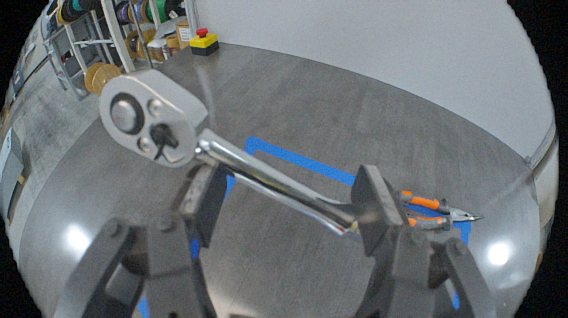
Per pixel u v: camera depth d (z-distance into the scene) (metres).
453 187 0.357
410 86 0.524
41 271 0.209
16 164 0.920
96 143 0.407
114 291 0.053
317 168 0.379
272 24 0.563
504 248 0.264
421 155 0.403
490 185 0.358
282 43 0.603
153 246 0.052
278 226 0.317
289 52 0.619
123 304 0.050
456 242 0.056
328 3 0.452
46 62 3.173
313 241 0.304
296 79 0.540
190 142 0.073
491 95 0.389
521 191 0.342
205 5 0.579
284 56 0.616
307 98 0.493
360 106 0.484
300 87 0.519
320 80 0.541
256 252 0.293
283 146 0.406
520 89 0.301
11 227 0.719
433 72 0.456
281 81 0.532
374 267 0.072
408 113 0.481
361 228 0.087
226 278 0.269
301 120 0.448
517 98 0.327
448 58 0.404
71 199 0.319
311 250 0.296
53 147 1.298
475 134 0.456
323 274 0.275
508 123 0.399
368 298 0.060
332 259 0.288
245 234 0.308
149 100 0.066
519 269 0.219
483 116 0.448
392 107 0.490
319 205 0.092
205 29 0.581
